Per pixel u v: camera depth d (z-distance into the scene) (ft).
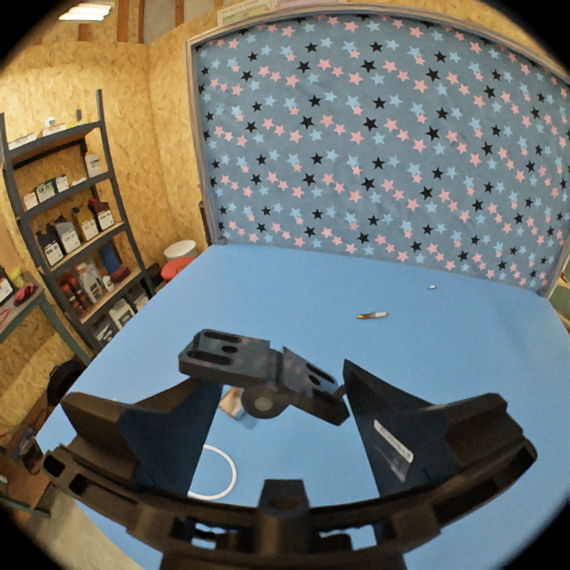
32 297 1.796
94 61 2.176
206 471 0.816
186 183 5.840
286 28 1.107
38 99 1.512
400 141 1.503
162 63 3.576
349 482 0.748
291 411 1.097
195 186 5.809
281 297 1.876
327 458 0.866
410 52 0.950
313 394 0.331
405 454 0.174
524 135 0.875
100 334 3.832
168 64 3.589
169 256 6.022
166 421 0.197
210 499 0.695
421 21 0.685
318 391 0.330
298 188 2.102
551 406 0.620
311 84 1.439
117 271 4.410
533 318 1.291
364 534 0.513
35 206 1.967
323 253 2.423
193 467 0.232
